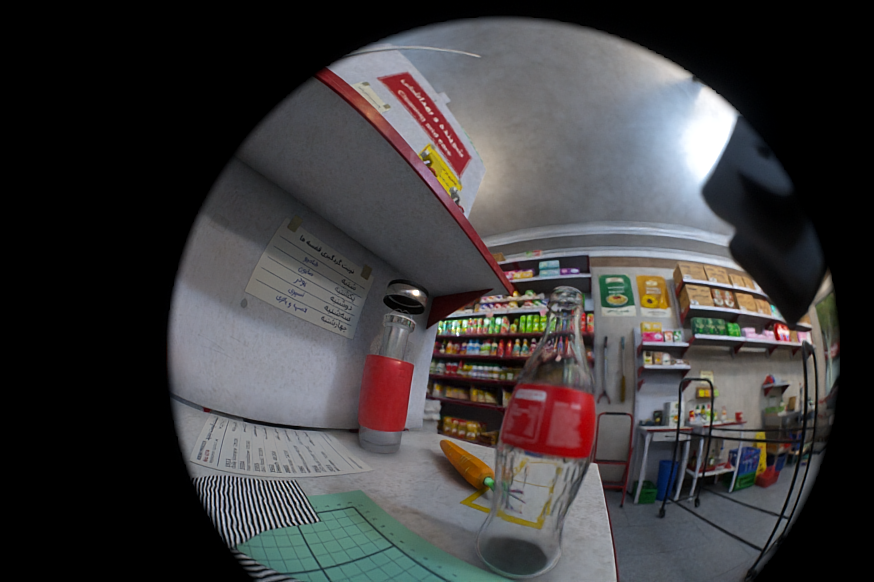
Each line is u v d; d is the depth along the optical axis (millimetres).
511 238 2789
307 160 82
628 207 1835
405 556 65
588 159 1368
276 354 159
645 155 1051
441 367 2619
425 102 260
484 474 184
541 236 2624
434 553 74
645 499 1395
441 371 2616
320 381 229
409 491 149
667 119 488
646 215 1843
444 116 357
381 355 257
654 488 1391
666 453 1616
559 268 2352
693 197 1216
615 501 1503
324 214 185
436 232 261
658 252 2197
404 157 128
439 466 234
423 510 124
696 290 1623
